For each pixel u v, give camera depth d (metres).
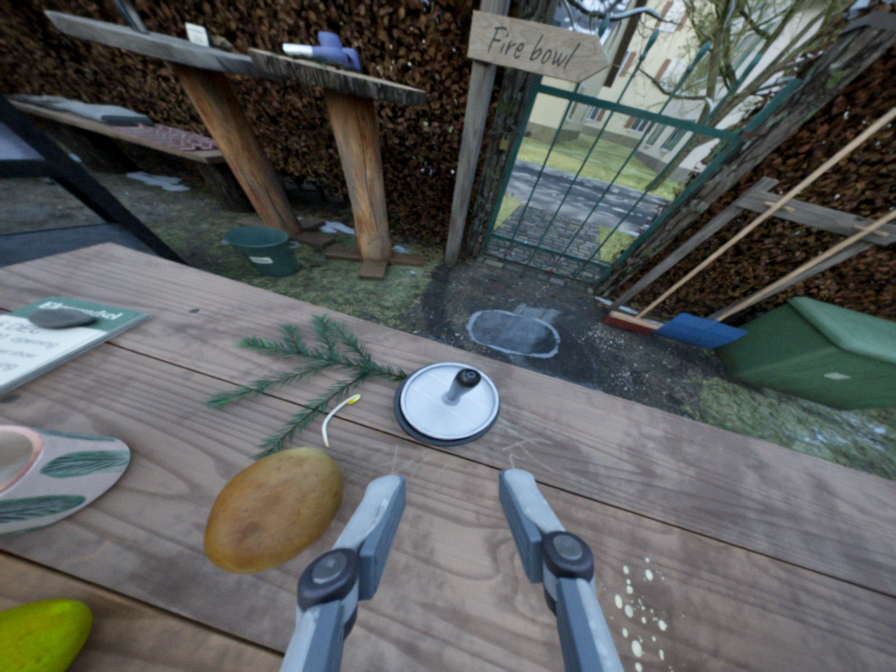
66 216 1.450
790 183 1.290
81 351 0.265
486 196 1.534
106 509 0.188
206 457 0.221
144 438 0.223
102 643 0.148
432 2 1.035
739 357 1.529
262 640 0.159
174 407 0.245
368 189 1.235
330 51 0.833
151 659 0.148
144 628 0.154
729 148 1.080
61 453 0.166
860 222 1.016
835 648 0.208
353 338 0.348
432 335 1.309
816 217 1.041
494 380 0.341
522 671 0.170
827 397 1.424
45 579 0.161
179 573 0.172
